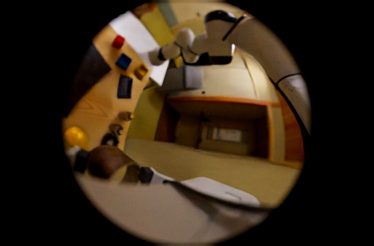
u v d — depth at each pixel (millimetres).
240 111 1339
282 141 626
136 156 345
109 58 153
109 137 204
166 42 1220
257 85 991
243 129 1592
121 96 239
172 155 604
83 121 121
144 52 410
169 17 861
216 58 215
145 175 62
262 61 89
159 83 642
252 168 410
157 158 426
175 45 365
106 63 147
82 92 103
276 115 754
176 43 351
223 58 204
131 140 744
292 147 449
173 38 1392
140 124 1066
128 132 879
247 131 1541
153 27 782
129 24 208
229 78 1242
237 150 1520
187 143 2006
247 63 1159
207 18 115
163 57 452
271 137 716
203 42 257
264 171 317
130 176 78
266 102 856
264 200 93
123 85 235
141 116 1072
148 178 63
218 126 1854
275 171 277
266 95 889
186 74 956
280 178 175
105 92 180
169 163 392
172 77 1046
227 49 176
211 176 296
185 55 417
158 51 425
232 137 1641
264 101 873
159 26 880
